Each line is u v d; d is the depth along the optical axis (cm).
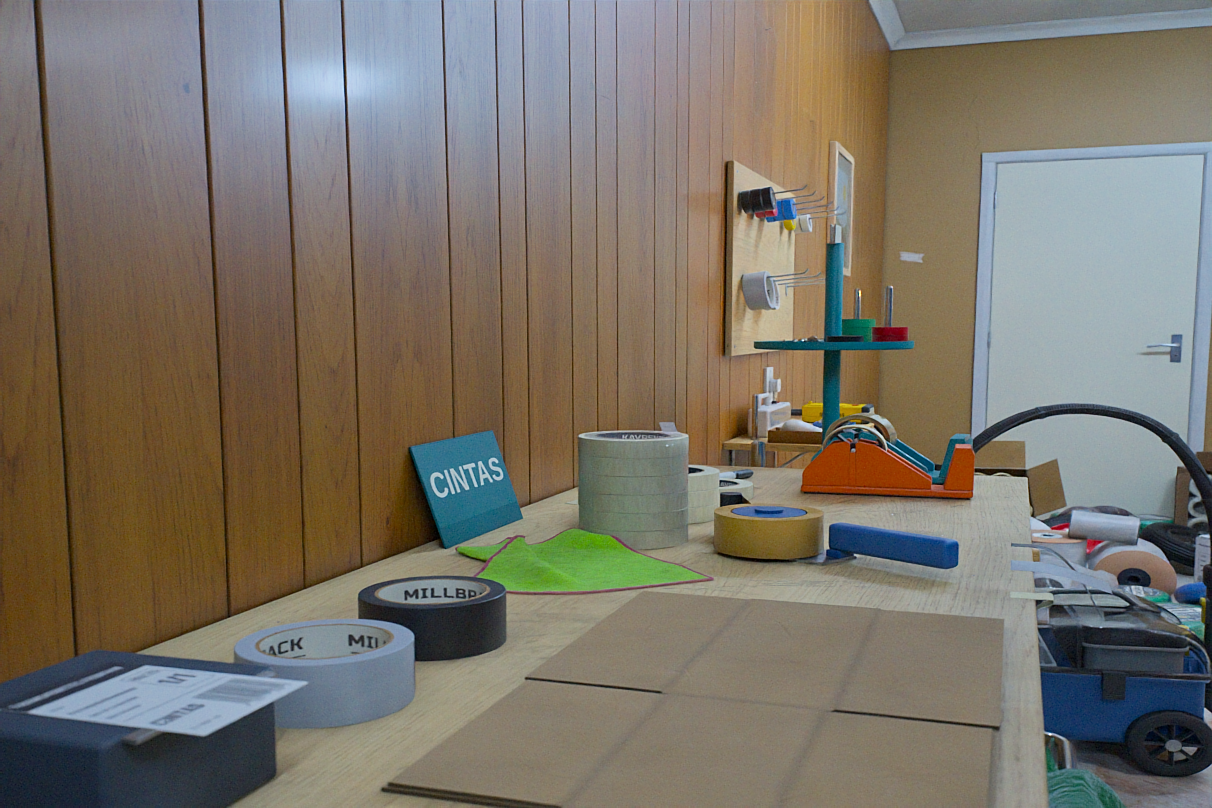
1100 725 237.6
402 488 120.4
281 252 99.5
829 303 211.8
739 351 257.5
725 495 129.1
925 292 531.4
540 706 69.8
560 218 159.2
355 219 110.3
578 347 167.5
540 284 153.3
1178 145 491.1
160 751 52.2
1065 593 253.7
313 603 98.2
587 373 171.4
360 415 112.2
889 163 529.9
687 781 58.4
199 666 60.0
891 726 66.3
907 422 540.6
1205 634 248.9
